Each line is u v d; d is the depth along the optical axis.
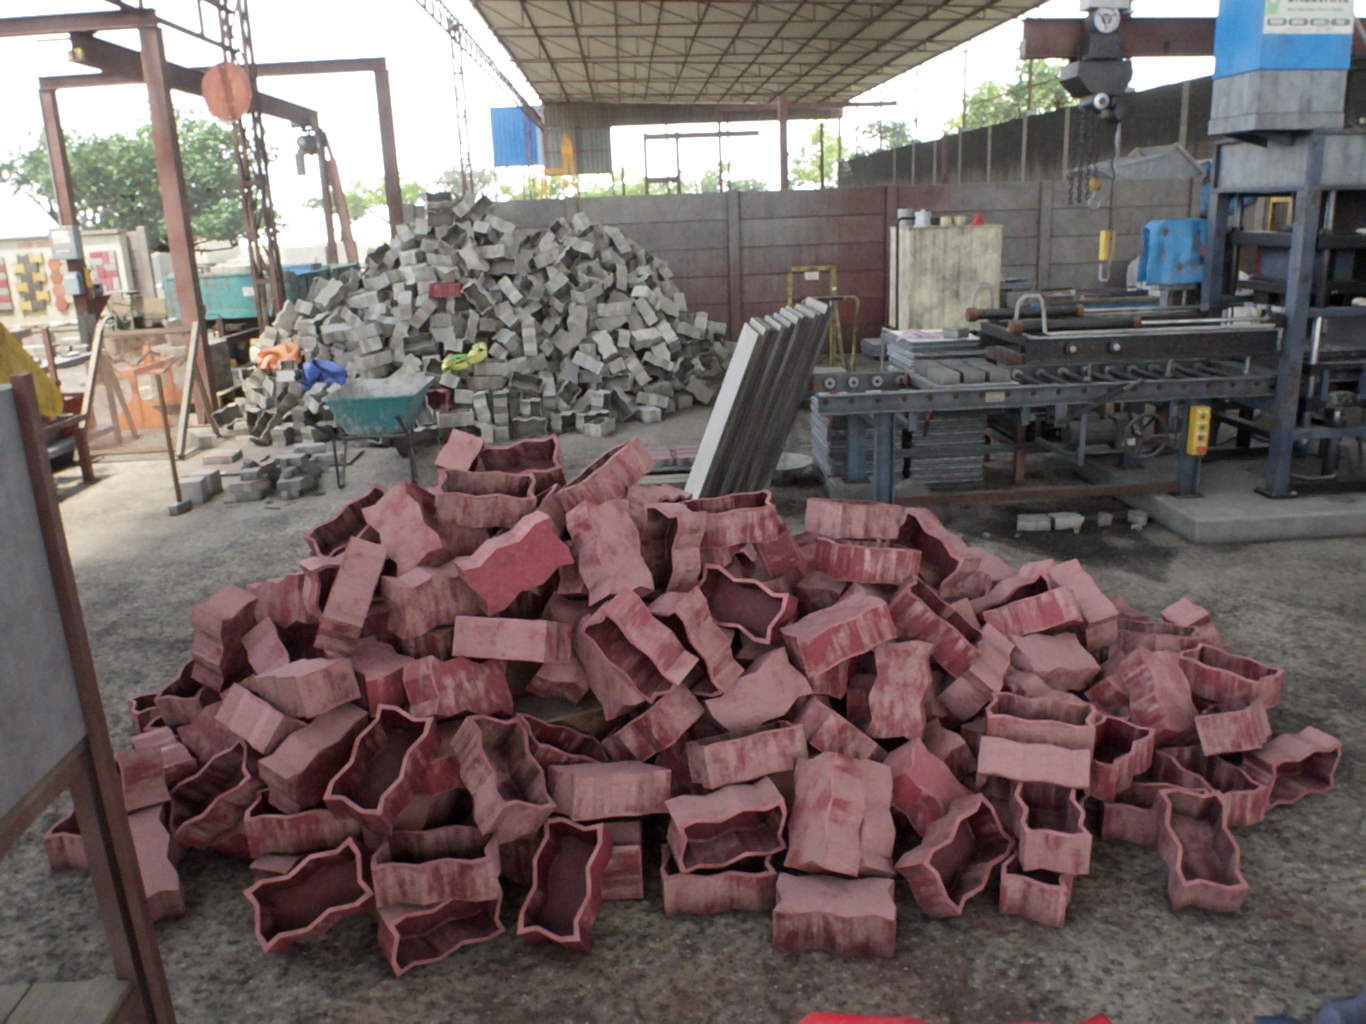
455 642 2.818
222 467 7.589
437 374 8.603
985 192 11.883
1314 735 2.983
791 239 11.911
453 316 8.833
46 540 1.788
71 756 1.849
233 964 2.441
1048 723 2.778
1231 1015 2.158
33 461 1.748
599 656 2.860
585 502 2.893
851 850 2.506
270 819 2.585
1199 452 5.331
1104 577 4.740
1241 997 2.206
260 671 3.012
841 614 2.901
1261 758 2.869
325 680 2.679
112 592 5.063
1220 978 2.266
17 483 1.717
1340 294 5.417
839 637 2.861
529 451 3.479
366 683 2.706
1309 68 4.833
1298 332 5.172
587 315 9.190
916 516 3.413
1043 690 3.057
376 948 2.487
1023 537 5.351
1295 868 2.627
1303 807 2.890
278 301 11.282
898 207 11.878
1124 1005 2.206
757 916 2.555
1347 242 5.060
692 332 9.492
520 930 2.401
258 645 3.071
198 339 8.361
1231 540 5.129
